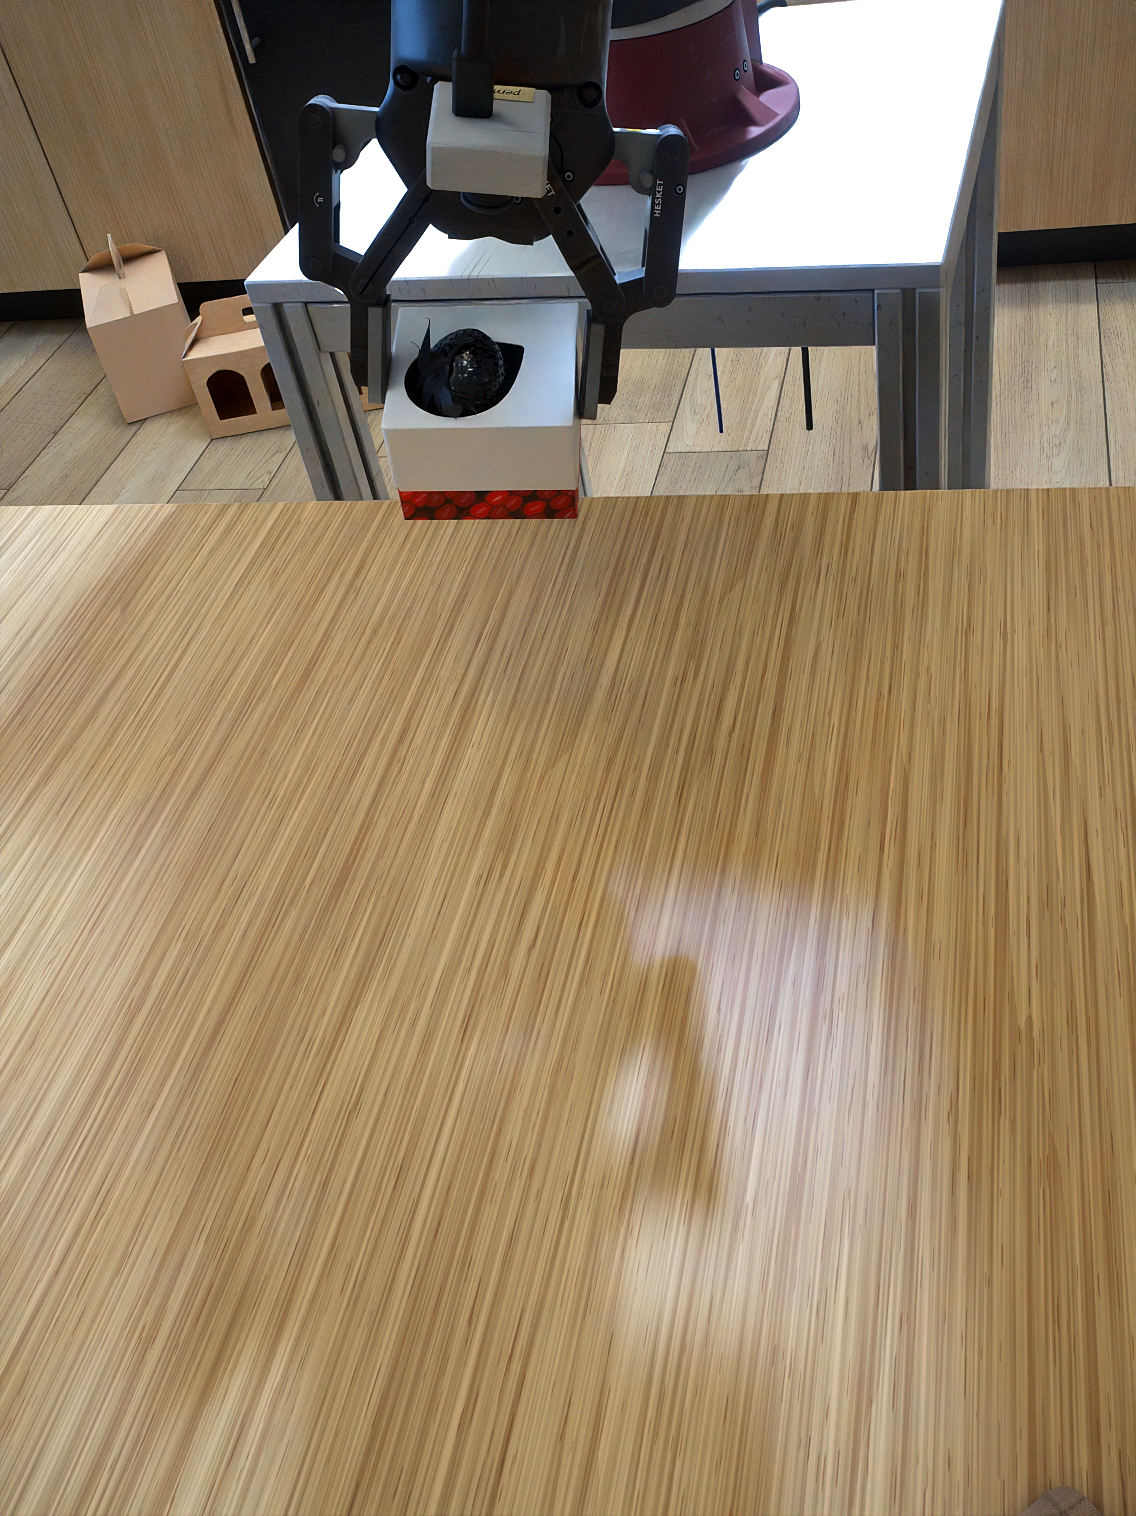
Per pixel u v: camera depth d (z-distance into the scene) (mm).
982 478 1428
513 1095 499
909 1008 499
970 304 1319
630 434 2249
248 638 718
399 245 530
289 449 2385
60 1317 466
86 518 827
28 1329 465
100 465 2445
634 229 954
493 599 709
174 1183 495
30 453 2514
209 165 2515
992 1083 473
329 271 539
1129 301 2296
